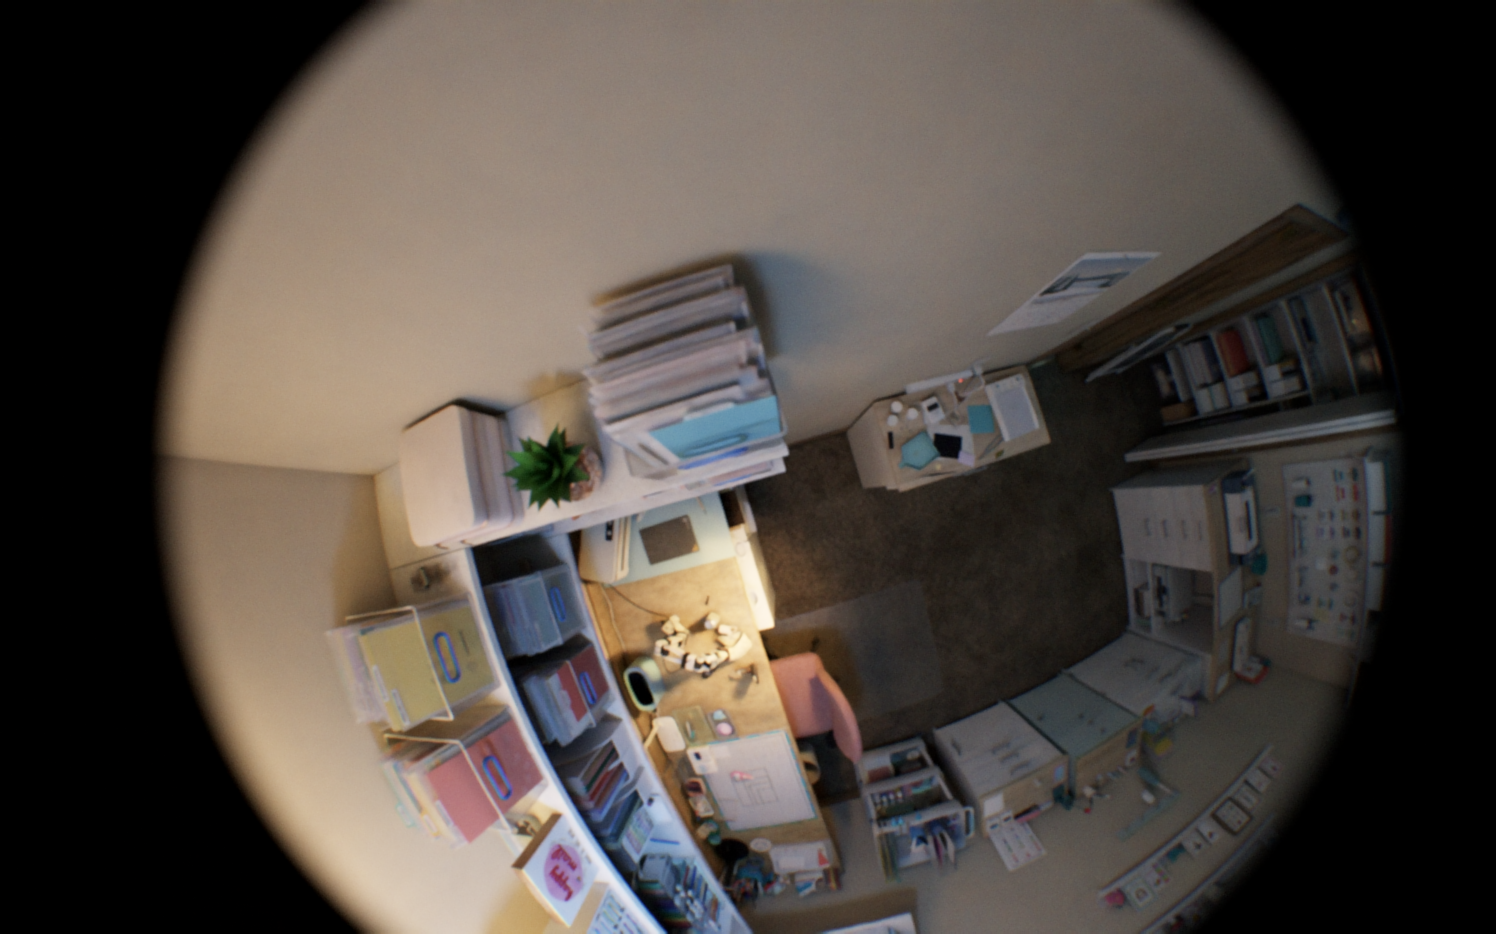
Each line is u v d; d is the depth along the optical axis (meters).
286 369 0.220
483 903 0.363
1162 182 0.317
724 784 1.480
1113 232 0.476
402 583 0.590
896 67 0.192
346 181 0.120
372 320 0.255
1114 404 2.334
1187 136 0.213
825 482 2.307
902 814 1.700
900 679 2.212
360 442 0.457
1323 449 0.827
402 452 0.476
